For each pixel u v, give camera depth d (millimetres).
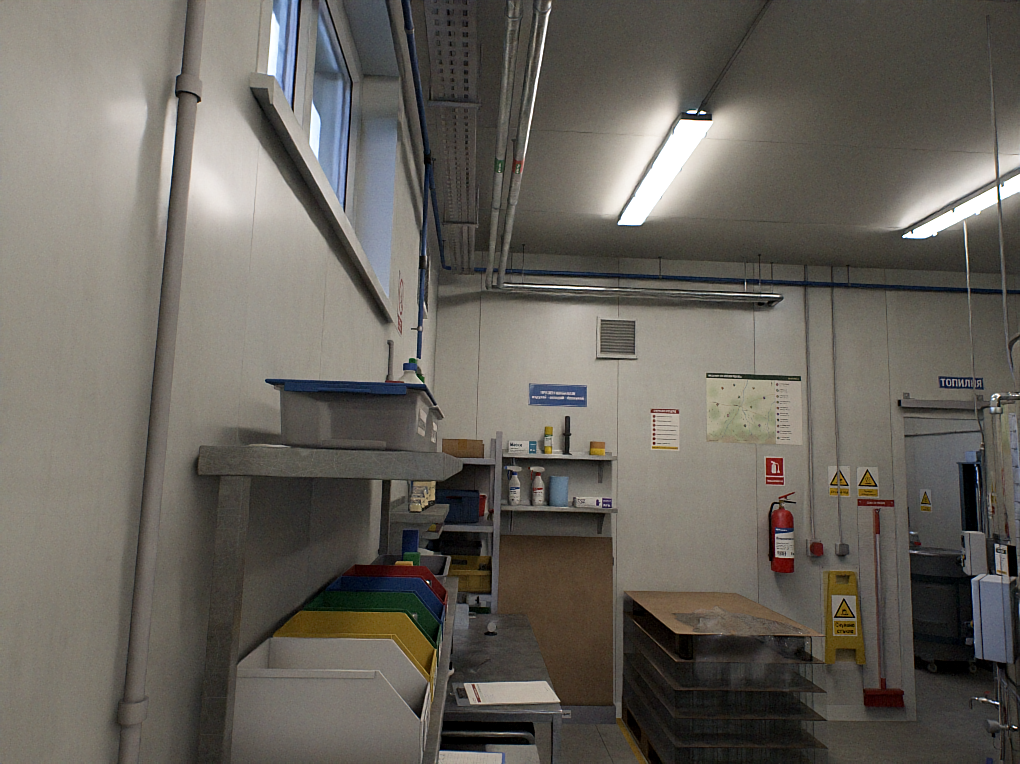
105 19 514
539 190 3806
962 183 3560
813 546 4709
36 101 438
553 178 3642
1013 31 2340
